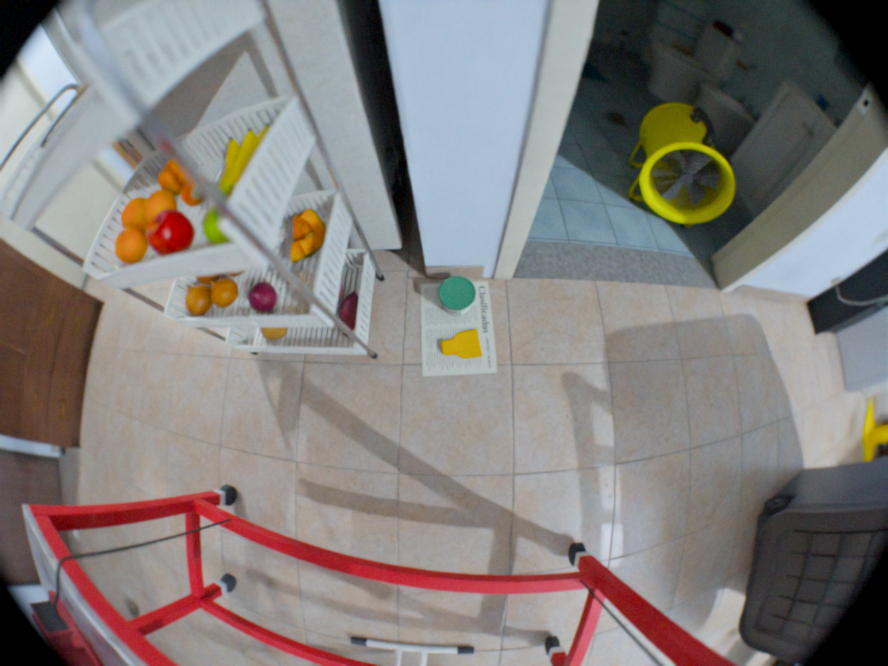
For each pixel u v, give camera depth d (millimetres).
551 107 339
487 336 832
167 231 288
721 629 347
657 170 793
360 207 674
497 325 844
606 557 595
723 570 480
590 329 823
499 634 535
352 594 602
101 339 939
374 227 754
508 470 711
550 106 338
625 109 1253
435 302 875
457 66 296
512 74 301
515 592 435
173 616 291
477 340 827
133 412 803
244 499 702
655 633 196
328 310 494
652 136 787
